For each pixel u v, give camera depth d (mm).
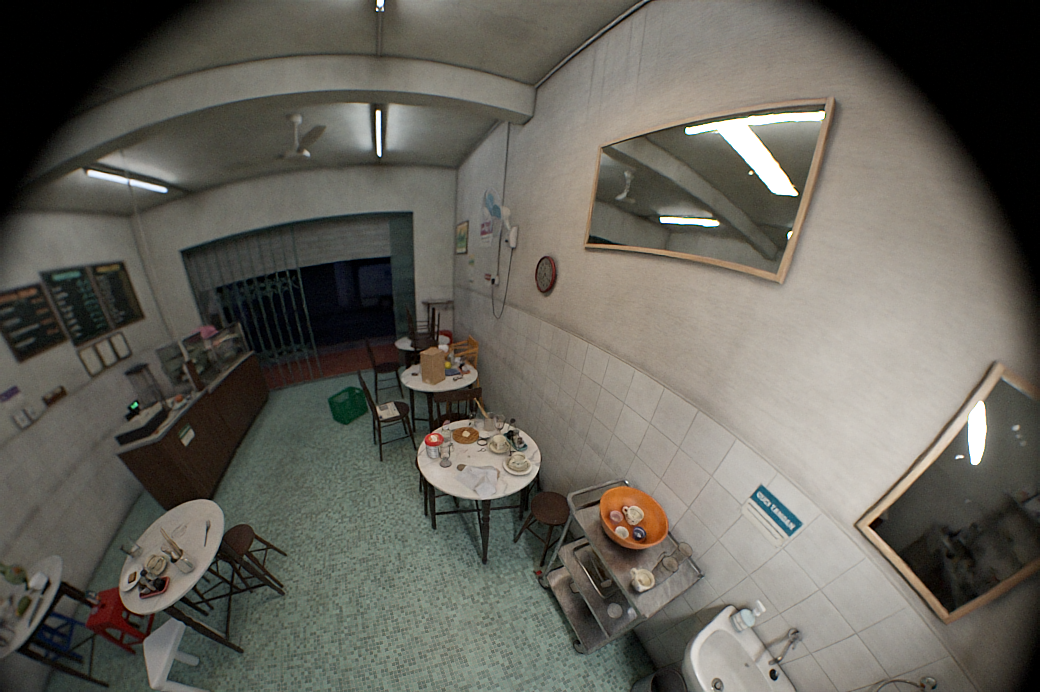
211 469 1986
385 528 2035
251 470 2331
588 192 1063
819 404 513
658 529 1120
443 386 2308
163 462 1419
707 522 986
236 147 1016
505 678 1316
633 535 1138
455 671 1324
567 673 1347
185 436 1632
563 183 1189
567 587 1621
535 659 1410
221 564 1515
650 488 1284
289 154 1107
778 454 670
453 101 954
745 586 820
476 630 1527
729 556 891
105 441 1332
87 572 934
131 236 1189
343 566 1736
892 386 312
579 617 1470
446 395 1956
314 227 2609
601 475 1651
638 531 1162
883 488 366
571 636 1526
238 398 2615
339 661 1253
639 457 1321
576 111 840
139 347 1747
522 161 1434
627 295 1117
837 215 284
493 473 1487
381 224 2985
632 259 1011
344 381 4032
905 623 273
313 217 2403
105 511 1267
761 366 663
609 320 1281
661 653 1302
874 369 346
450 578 1783
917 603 254
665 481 1184
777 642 668
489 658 1400
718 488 917
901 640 273
